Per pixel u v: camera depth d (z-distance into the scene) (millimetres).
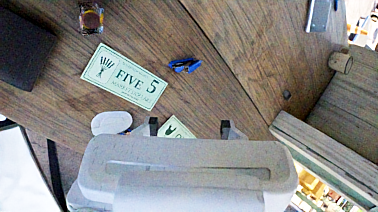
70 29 290
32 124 313
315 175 844
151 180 86
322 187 3687
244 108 621
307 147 646
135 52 368
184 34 406
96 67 338
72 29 291
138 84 399
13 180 349
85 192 159
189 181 86
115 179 167
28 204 388
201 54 451
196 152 199
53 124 336
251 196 82
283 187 156
